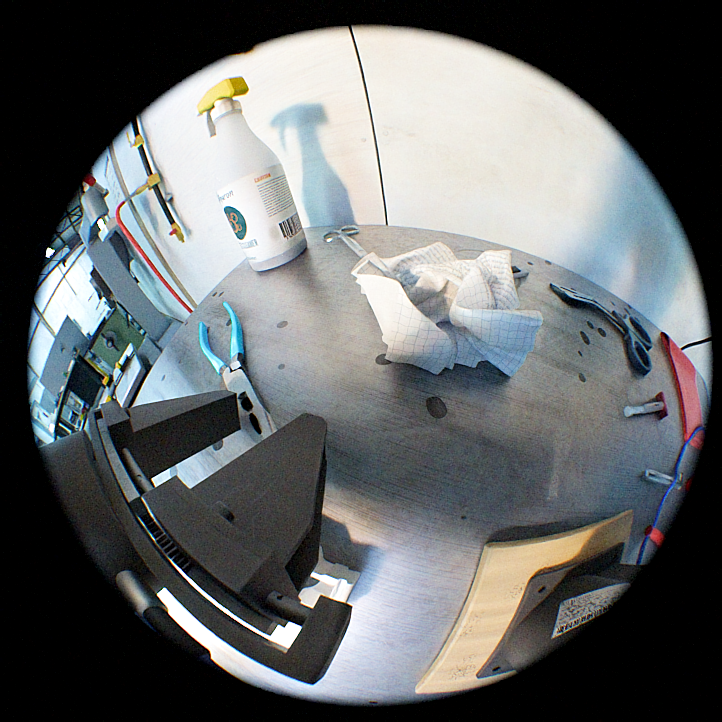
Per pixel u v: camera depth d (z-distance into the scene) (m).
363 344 0.150
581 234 0.146
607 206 0.084
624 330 0.113
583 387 0.104
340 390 0.133
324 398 0.131
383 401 0.125
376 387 0.131
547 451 0.090
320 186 0.261
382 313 0.102
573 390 0.105
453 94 0.077
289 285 0.207
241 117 0.078
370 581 0.070
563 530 0.060
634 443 0.064
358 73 0.070
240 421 0.118
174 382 0.162
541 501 0.076
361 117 0.141
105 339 0.717
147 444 0.053
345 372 0.140
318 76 0.074
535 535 0.065
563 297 0.153
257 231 0.187
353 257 0.219
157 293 1.290
